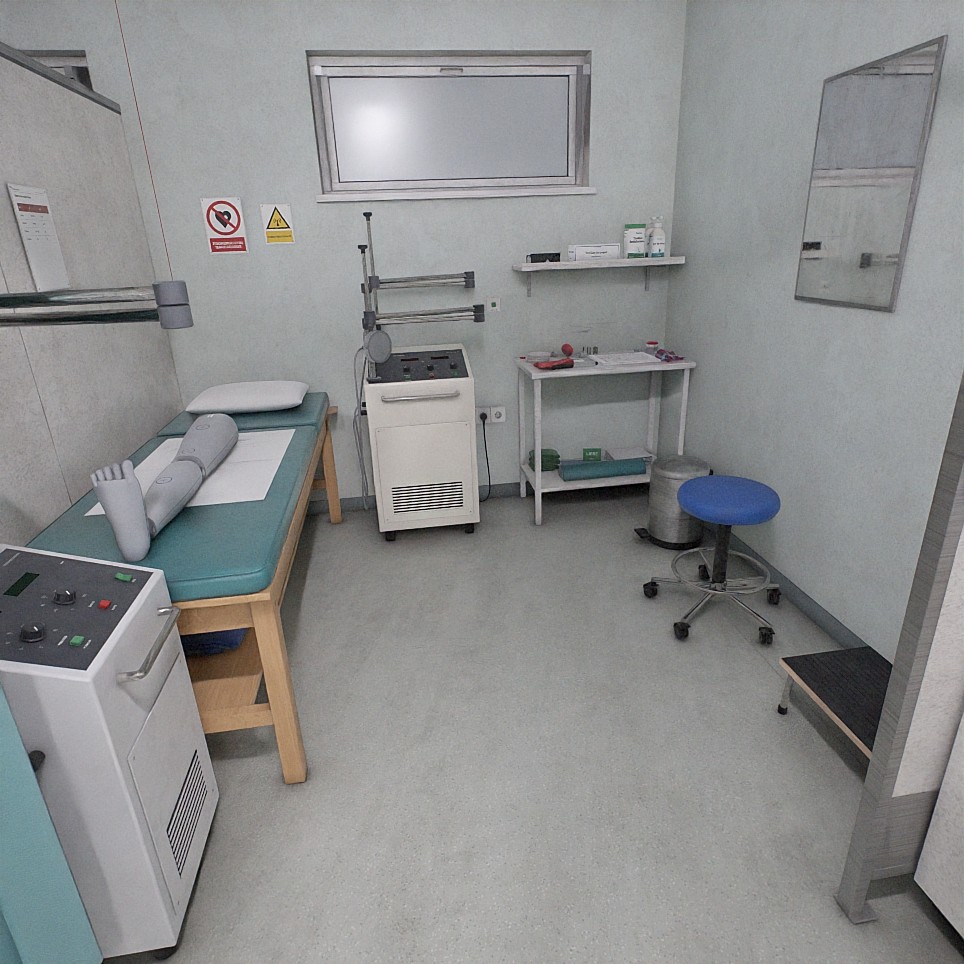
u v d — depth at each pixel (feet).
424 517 10.090
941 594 3.487
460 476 9.938
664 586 8.655
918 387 5.918
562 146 10.240
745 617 7.896
